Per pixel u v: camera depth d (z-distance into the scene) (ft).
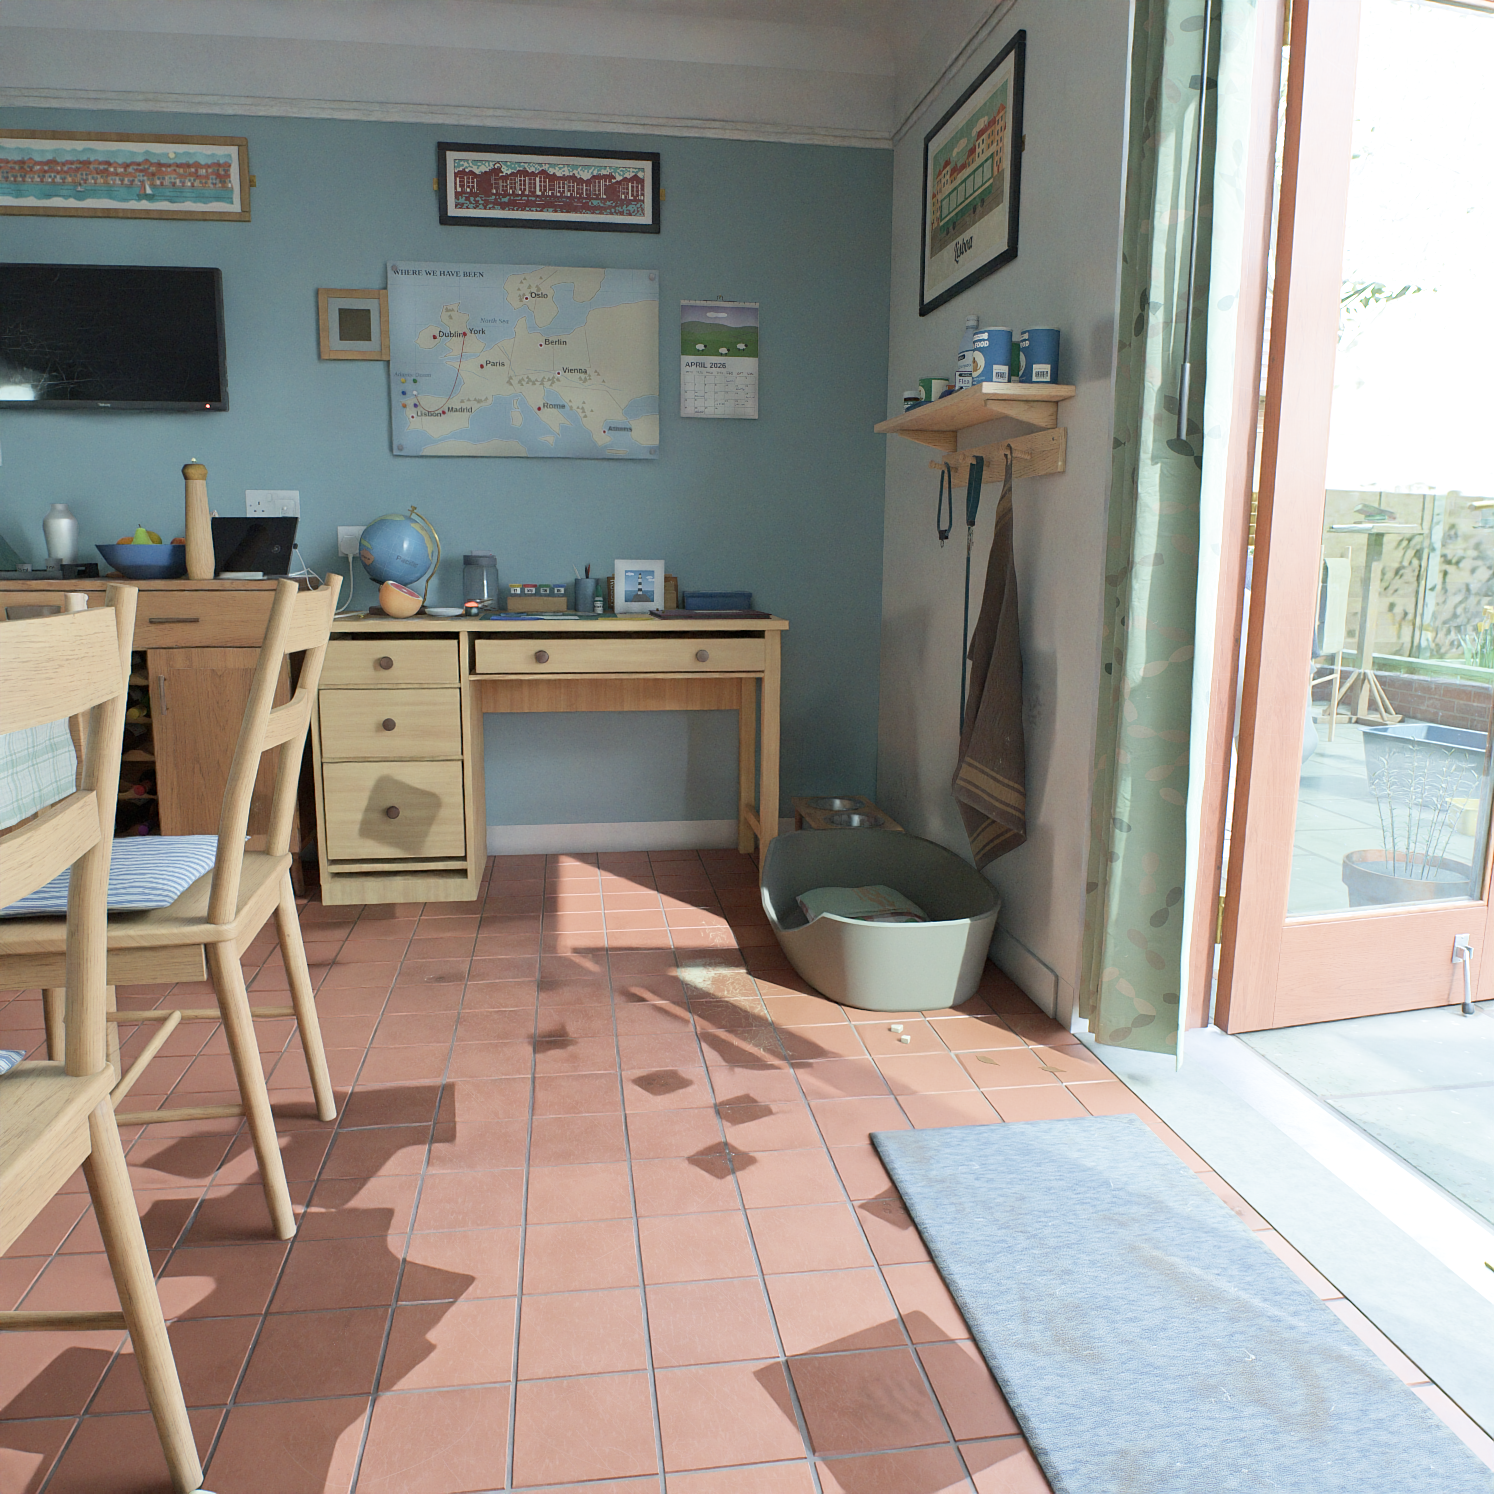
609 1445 3.926
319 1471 3.788
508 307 10.588
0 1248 2.900
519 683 11.139
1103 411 6.772
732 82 10.603
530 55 10.315
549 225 10.537
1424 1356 4.349
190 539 9.440
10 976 4.665
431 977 8.245
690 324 10.888
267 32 9.967
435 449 10.711
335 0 9.845
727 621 9.821
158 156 9.985
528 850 11.570
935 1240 5.099
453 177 10.367
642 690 11.324
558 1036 7.272
